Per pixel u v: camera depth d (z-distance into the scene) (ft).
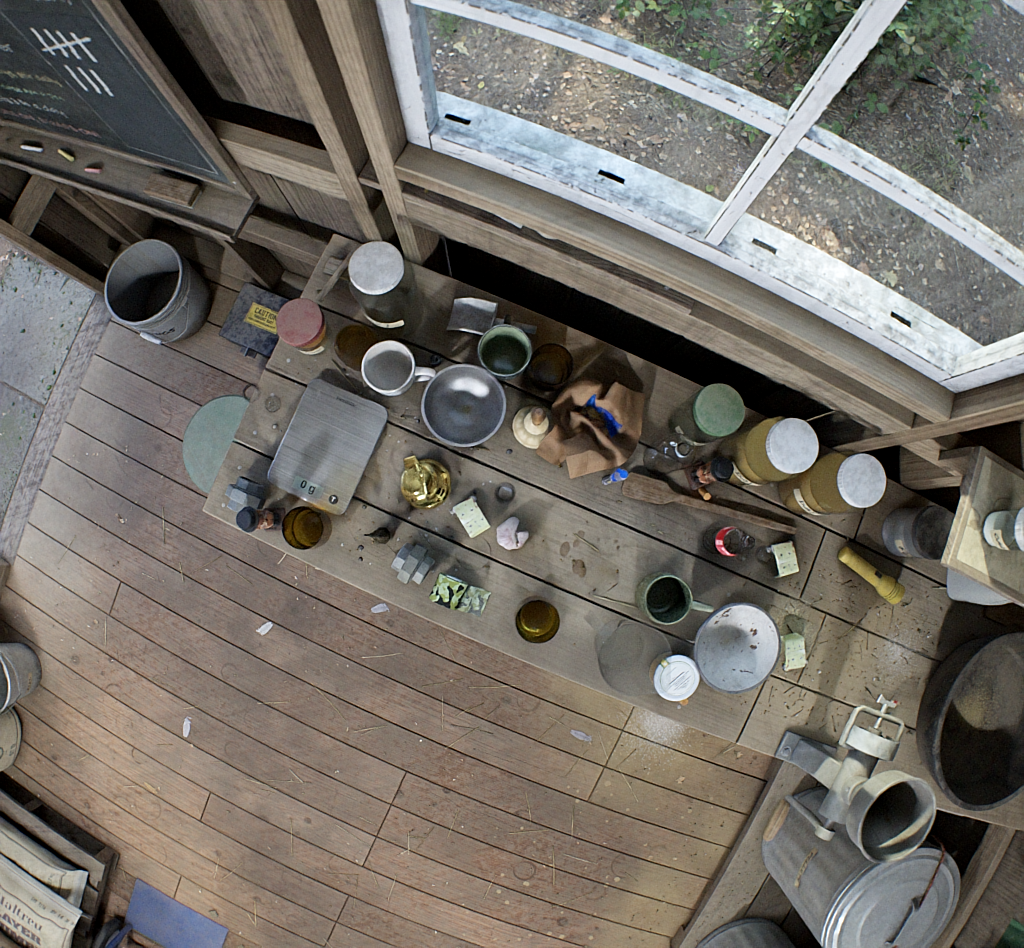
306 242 4.780
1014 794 3.294
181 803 6.419
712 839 6.386
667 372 3.915
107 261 6.795
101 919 6.239
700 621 3.781
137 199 3.797
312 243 4.779
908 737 3.696
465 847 6.393
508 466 3.865
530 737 6.555
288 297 6.802
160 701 6.526
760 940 5.515
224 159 3.271
